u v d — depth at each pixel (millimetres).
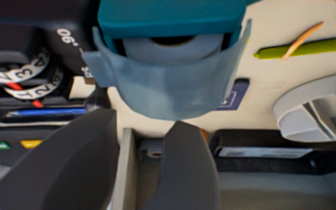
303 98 315
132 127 447
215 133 460
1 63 92
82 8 102
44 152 88
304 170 603
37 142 443
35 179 77
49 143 93
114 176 153
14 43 89
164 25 90
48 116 386
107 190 137
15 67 93
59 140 95
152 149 505
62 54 110
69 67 118
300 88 323
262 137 444
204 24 90
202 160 97
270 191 591
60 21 97
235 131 451
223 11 90
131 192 466
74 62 115
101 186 127
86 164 102
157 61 91
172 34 94
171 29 92
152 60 91
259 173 615
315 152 568
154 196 76
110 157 128
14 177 78
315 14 228
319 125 366
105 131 108
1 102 116
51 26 97
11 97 114
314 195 593
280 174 617
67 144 93
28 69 97
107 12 95
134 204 524
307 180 612
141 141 489
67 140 96
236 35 100
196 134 117
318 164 598
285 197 585
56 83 112
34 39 94
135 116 405
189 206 75
